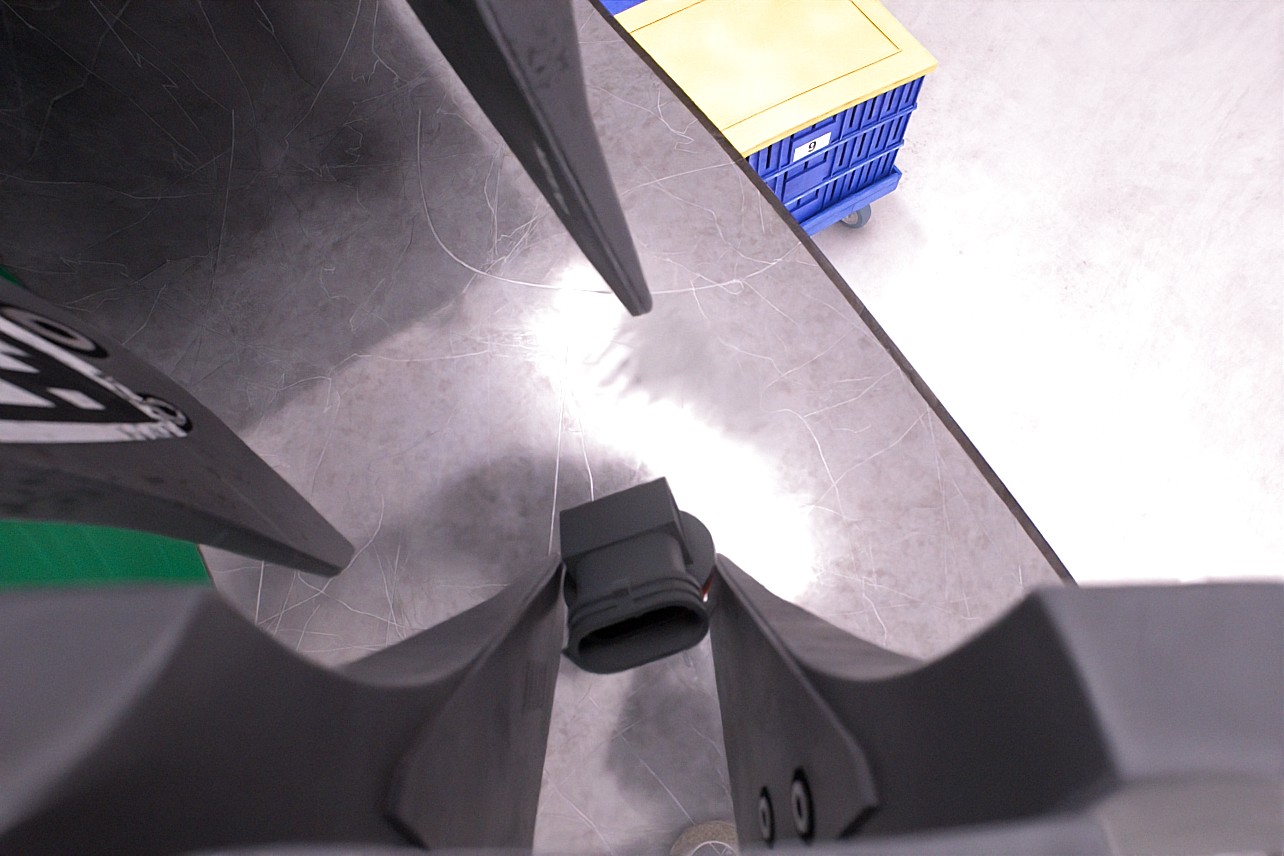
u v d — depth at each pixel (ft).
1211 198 4.041
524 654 0.324
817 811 0.222
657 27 2.752
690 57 2.708
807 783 0.232
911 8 4.390
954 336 3.782
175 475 0.290
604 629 0.391
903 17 4.371
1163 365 3.766
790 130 2.631
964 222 3.962
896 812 0.165
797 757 0.246
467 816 0.231
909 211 3.972
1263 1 4.306
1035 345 3.777
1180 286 3.895
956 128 4.138
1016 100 4.212
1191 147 4.126
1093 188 4.053
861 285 3.850
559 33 0.239
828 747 0.208
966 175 4.047
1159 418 3.686
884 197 3.993
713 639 0.448
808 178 3.079
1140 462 3.623
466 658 0.243
